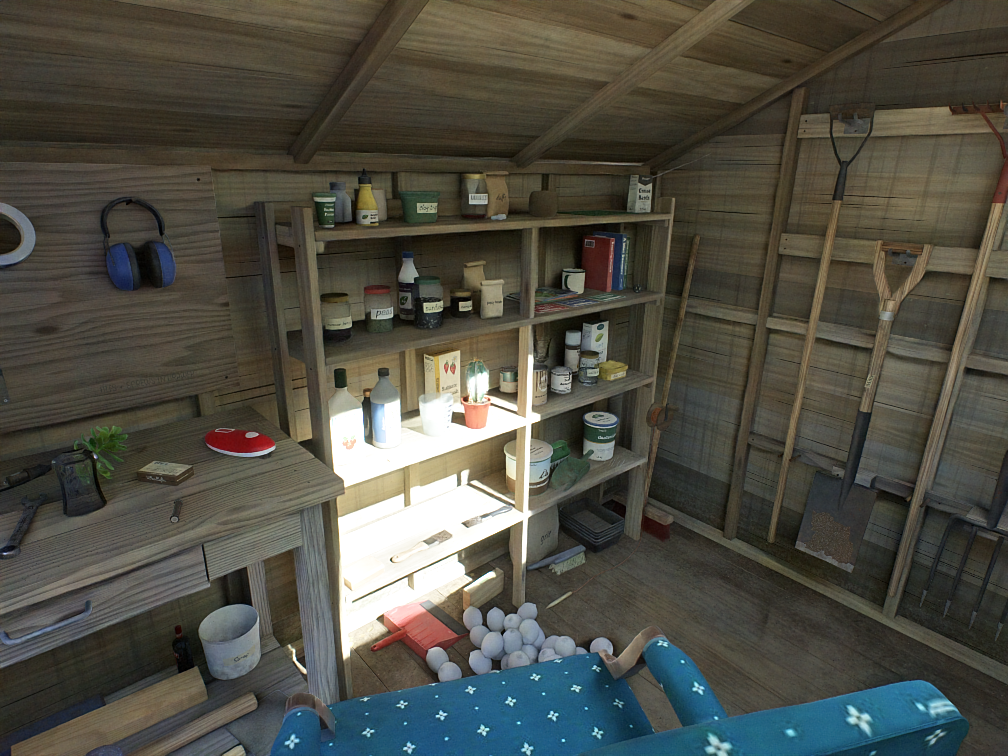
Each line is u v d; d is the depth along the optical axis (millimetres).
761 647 1977
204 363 1472
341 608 1598
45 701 1481
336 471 1538
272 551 1183
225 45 1076
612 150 2180
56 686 1489
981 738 1668
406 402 1925
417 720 1172
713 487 2541
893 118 1751
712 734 519
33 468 1185
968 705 1772
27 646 938
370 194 1436
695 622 2083
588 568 2359
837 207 1863
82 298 1276
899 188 1825
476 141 1776
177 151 1332
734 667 1895
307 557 1234
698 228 2350
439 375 1878
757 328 2213
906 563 1992
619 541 2535
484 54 1336
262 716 1451
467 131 1694
